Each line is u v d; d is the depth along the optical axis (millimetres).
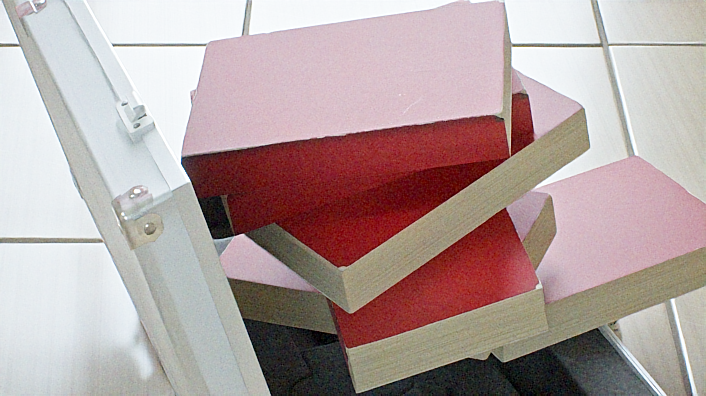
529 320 1021
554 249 1146
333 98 1048
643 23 1631
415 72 1051
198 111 1066
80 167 1085
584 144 1097
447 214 1049
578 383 1079
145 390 1181
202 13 1655
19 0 1000
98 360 1209
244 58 1100
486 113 1006
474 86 1028
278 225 1059
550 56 1580
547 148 1080
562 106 1091
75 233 1342
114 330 1238
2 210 1370
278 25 1633
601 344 1111
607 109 1498
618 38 1606
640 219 1173
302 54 1090
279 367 1094
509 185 1071
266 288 1111
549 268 1128
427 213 1039
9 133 1470
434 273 1041
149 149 843
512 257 1037
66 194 1389
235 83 1081
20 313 1256
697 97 1513
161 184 819
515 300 1013
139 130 853
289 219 1061
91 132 872
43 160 1433
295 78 1072
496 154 1017
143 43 1605
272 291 1110
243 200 1050
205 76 1093
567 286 1111
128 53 1589
